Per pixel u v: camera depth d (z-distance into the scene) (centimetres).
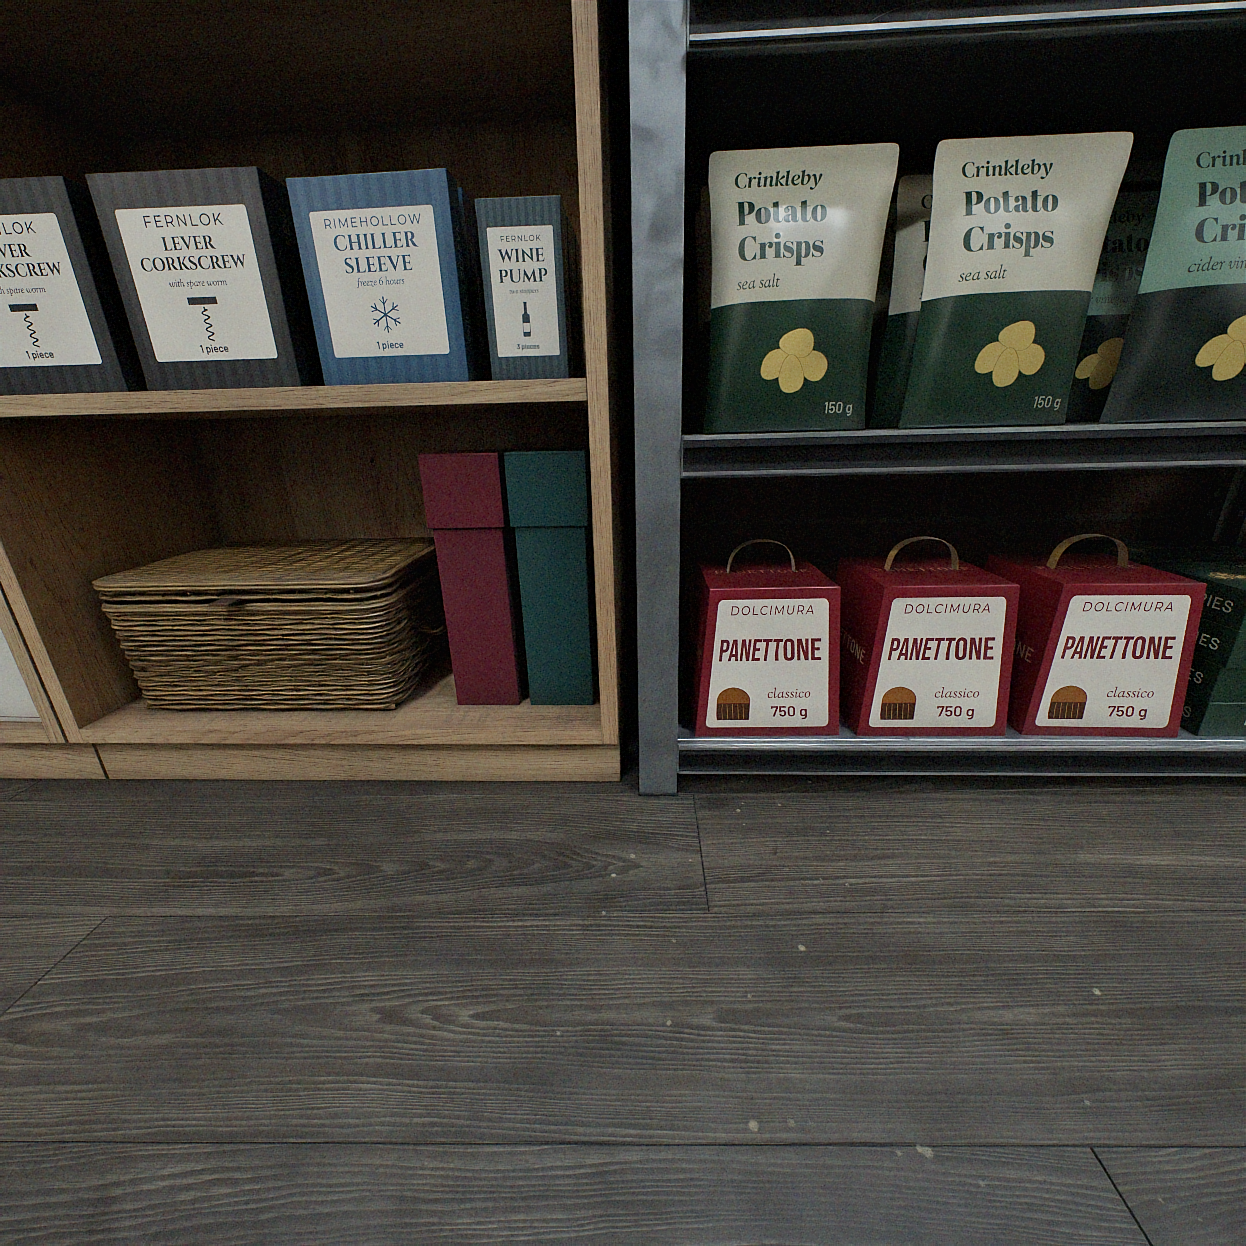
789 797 72.9
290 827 69.8
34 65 62.8
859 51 51.8
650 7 46.5
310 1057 44.1
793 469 58.2
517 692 76.8
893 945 52.1
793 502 96.9
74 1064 44.0
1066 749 68.2
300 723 74.2
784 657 69.4
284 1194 36.2
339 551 85.7
